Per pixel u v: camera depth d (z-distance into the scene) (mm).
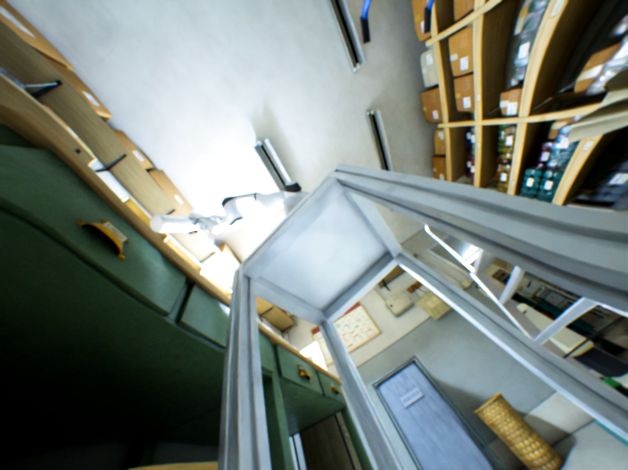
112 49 1122
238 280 382
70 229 255
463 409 1284
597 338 1740
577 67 1076
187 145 1606
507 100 1216
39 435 395
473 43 1174
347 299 561
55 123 769
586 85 975
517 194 1628
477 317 311
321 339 2502
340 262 519
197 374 473
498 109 1511
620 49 881
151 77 1283
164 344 389
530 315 1357
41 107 733
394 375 1470
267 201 1050
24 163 236
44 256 235
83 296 281
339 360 458
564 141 1051
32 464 423
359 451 853
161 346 389
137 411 477
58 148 284
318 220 435
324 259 495
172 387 469
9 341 272
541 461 863
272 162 1845
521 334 249
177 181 1709
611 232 74
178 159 1630
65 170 290
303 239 445
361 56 1634
